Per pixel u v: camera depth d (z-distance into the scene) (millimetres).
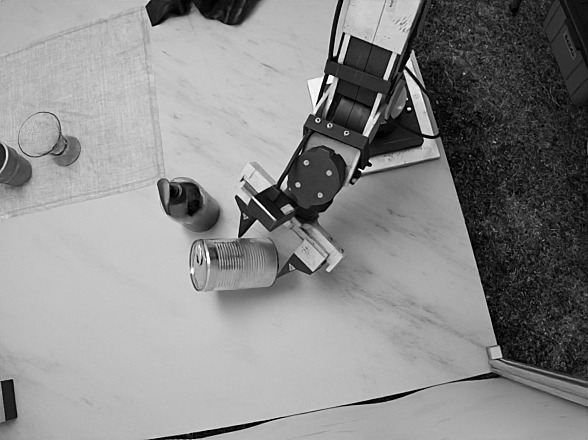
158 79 840
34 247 794
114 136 823
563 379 458
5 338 765
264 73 824
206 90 827
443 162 764
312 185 517
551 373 503
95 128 830
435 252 735
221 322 741
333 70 507
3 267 792
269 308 739
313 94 794
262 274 646
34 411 736
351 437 516
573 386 429
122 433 717
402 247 741
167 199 600
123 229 787
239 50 838
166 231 780
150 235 780
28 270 787
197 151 804
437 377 697
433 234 741
